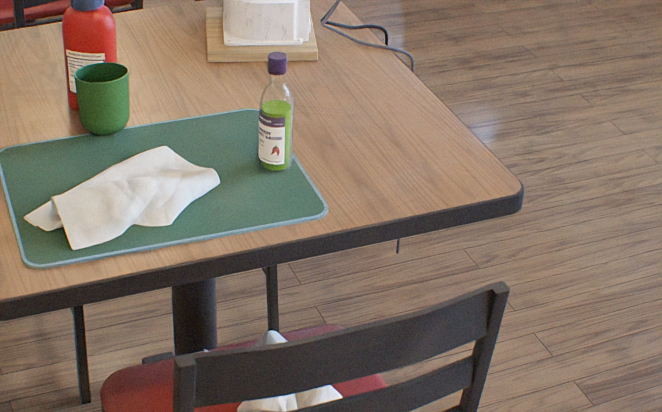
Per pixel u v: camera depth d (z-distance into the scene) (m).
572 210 3.017
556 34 3.872
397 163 1.737
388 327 1.315
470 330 1.387
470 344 2.573
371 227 1.607
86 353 2.309
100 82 1.705
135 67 1.954
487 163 1.746
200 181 1.628
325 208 1.627
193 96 1.879
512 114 3.414
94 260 1.517
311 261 2.799
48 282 1.475
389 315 2.645
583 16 4.003
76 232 1.540
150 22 2.098
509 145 3.270
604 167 3.196
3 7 2.853
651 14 4.053
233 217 1.601
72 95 1.814
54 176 1.668
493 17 3.956
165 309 2.632
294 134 1.793
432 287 2.734
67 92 1.822
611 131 3.359
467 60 3.684
